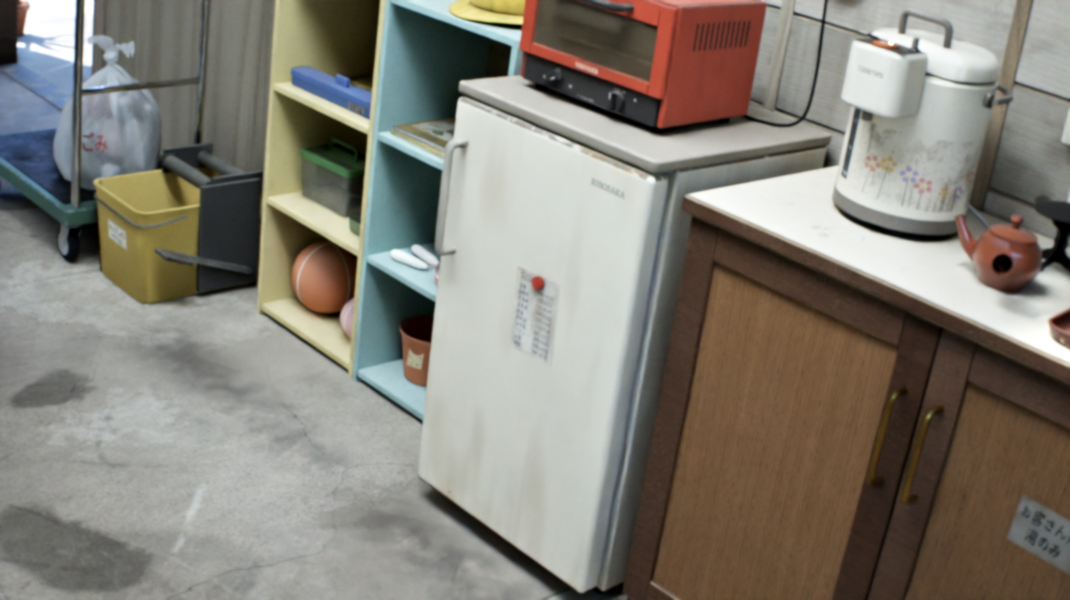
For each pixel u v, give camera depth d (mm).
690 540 2215
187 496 2578
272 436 2834
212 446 2762
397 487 2716
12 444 2655
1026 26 2083
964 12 2161
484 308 2419
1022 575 1767
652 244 2133
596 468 2281
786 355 2001
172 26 3915
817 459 1993
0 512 2432
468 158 2377
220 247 3392
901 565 1904
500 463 2467
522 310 2344
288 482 2677
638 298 2161
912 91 1894
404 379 3090
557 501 2370
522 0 2614
